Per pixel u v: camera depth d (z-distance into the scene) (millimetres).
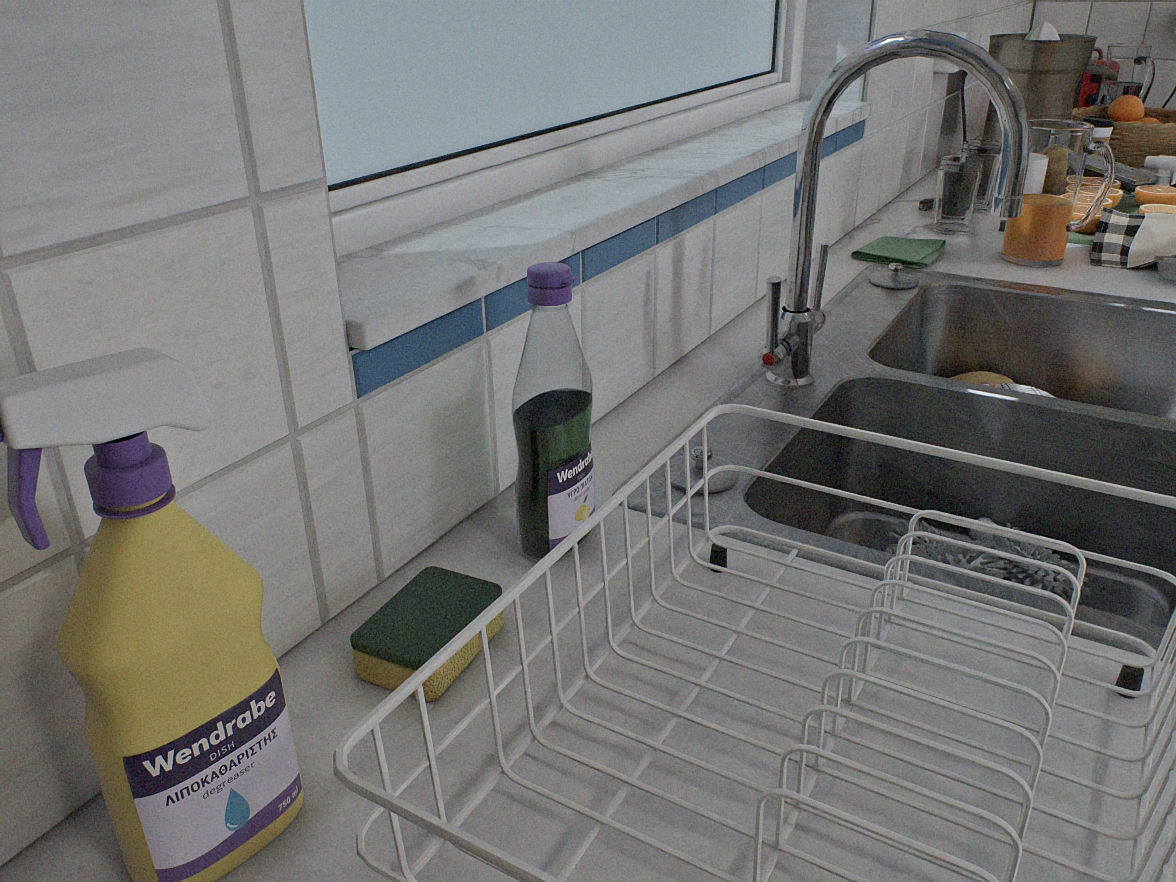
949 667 484
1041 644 650
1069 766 552
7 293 439
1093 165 1857
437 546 770
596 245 892
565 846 507
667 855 501
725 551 726
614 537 779
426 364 716
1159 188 1700
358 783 385
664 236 1013
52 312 457
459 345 742
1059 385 1341
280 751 499
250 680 471
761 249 1275
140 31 465
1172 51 2676
